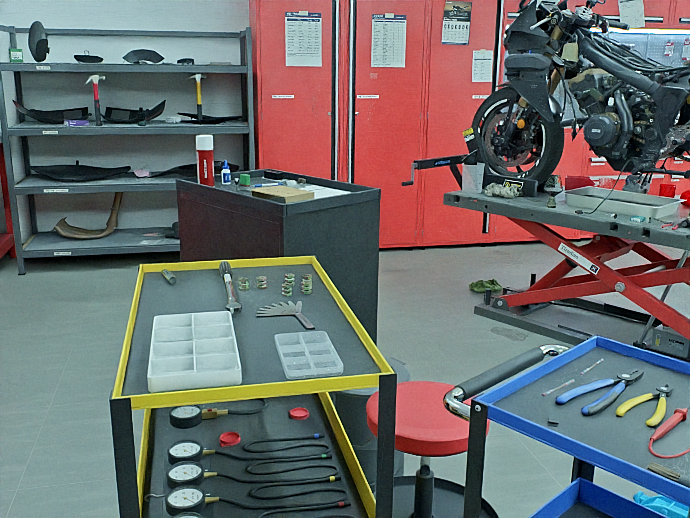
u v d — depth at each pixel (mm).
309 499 1398
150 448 1578
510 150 3860
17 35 4741
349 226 2464
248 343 1310
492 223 5400
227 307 1431
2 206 5012
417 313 3972
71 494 2266
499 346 3512
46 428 2675
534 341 3582
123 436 1064
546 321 3868
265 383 1145
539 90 3526
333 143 4965
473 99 5096
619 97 3272
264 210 2307
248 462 1526
